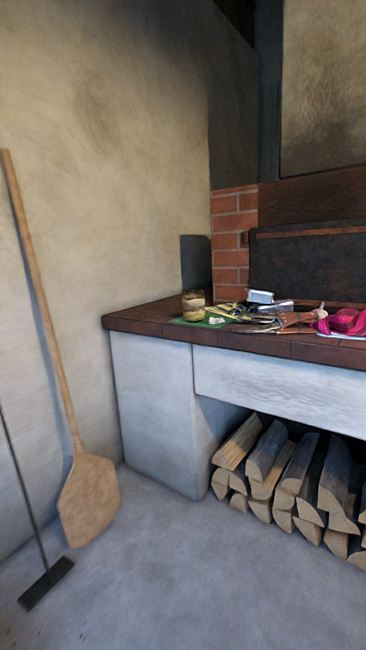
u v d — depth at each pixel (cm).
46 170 109.7
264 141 255.5
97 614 93.3
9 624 92.1
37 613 94.4
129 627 89.6
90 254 128.8
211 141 197.0
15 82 98.4
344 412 86.4
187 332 108.8
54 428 122.8
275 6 229.1
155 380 127.8
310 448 122.9
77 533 111.6
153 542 114.9
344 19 94.5
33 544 116.9
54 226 114.3
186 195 180.6
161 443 135.1
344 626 87.0
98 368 138.5
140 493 138.1
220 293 140.0
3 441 106.6
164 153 160.9
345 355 80.3
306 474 118.8
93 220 128.4
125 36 132.6
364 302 106.6
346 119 100.1
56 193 113.7
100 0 120.8
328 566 103.1
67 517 108.6
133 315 131.4
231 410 149.4
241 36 215.5
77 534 111.6
